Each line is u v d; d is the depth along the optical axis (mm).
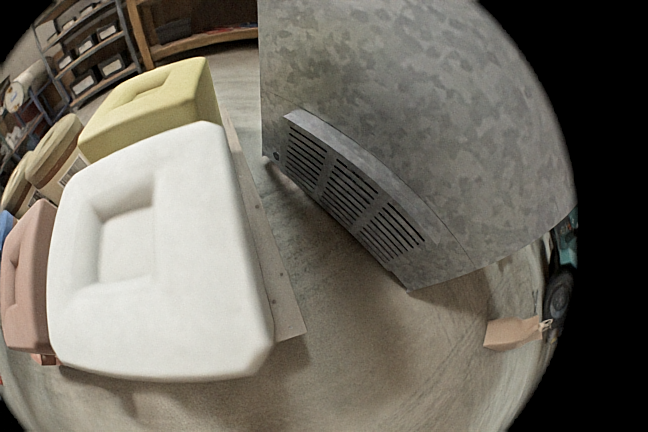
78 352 76
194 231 112
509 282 409
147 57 932
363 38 148
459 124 132
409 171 250
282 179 604
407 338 403
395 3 69
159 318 92
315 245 519
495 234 149
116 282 117
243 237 116
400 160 252
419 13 60
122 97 212
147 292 97
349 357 399
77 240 112
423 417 272
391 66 155
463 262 230
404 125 206
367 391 354
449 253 255
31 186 290
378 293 462
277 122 432
